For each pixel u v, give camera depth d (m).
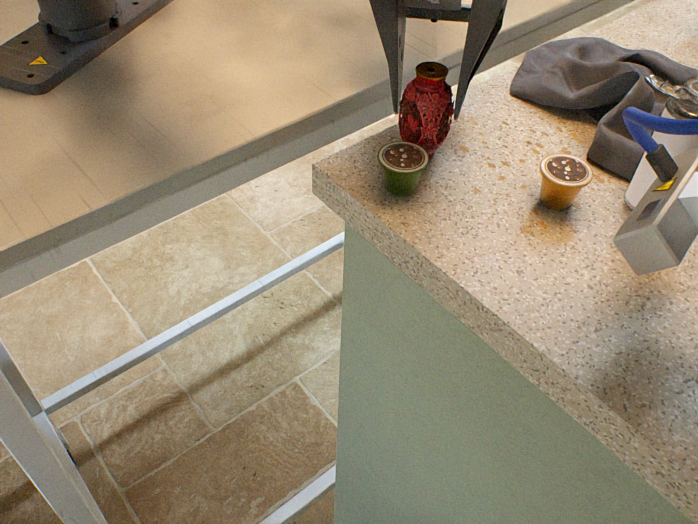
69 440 1.296
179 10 0.610
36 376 1.396
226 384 1.397
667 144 0.412
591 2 0.679
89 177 0.438
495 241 0.433
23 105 0.495
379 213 0.449
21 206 0.416
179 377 1.405
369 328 0.537
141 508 1.207
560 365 0.365
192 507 1.211
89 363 1.423
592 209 0.459
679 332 0.384
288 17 0.607
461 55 0.583
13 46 0.535
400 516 0.687
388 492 0.683
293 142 0.507
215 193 0.483
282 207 1.795
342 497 0.827
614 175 0.486
